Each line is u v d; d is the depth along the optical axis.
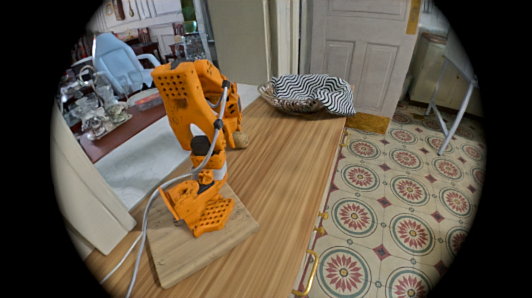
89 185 0.246
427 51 2.001
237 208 0.346
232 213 0.338
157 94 0.786
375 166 1.645
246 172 0.438
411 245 1.080
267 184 0.407
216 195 0.337
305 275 1.017
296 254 0.291
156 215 0.339
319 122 0.591
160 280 0.250
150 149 0.524
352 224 1.240
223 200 0.342
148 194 0.399
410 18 1.302
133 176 0.441
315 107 0.605
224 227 0.317
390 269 0.989
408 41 1.407
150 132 0.596
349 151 1.824
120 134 0.606
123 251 0.298
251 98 0.753
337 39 1.652
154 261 0.272
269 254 0.293
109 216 0.283
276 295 0.247
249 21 0.697
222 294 0.250
